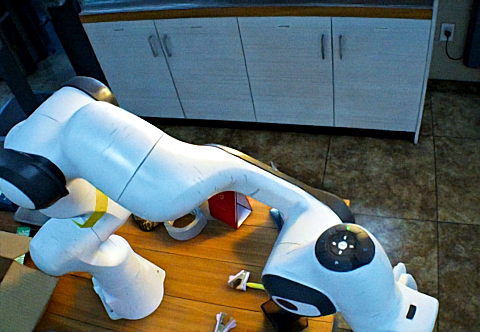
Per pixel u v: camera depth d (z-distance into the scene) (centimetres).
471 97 270.5
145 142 52.0
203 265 116.5
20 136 55.2
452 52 255.2
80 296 114.9
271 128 275.1
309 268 52.3
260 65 236.4
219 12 216.9
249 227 122.8
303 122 260.5
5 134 319.3
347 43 212.7
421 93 225.3
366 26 202.9
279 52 226.9
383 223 218.0
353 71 224.4
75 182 72.7
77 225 83.2
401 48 206.7
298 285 54.2
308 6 203.1
